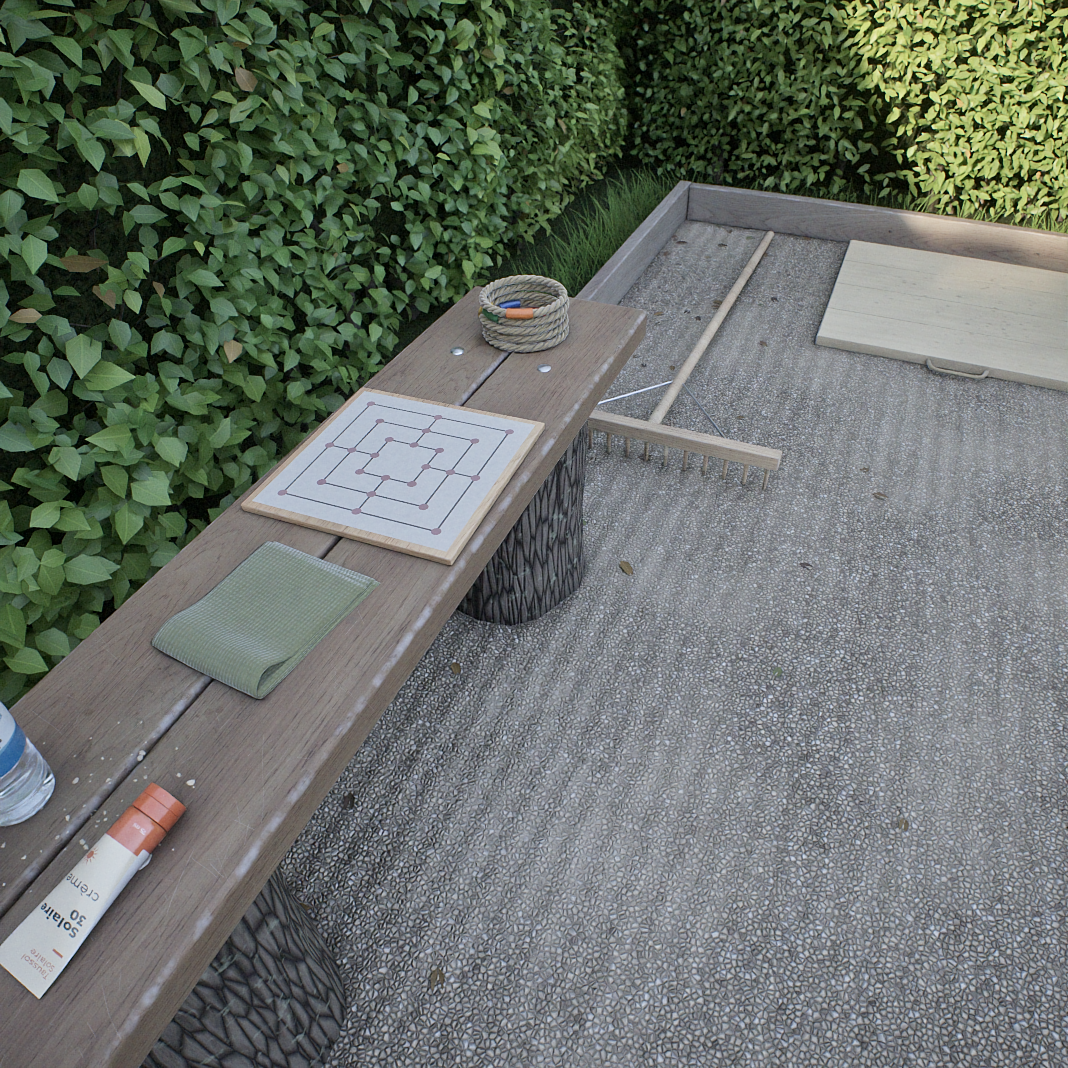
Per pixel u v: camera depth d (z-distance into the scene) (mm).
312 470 991
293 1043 813
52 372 1049
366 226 1708
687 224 2731
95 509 1136
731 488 1648
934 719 1216
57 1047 525
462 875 1054
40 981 554
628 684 1283
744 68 2588
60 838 644
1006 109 2458
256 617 815
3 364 1109
